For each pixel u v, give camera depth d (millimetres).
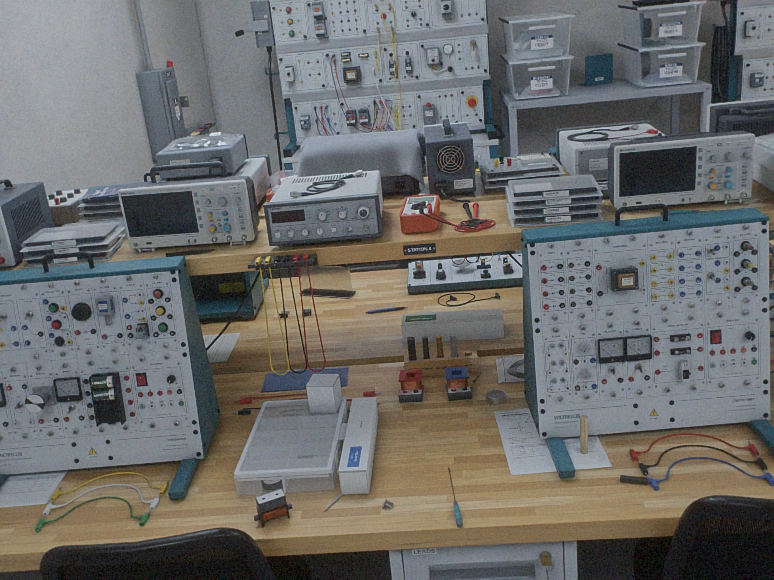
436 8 3937
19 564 1678
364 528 1630
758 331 1795
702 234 1755
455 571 1710
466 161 2186
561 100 3848
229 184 1933
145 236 1994
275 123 4182
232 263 1925
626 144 1902
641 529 1587
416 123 4131
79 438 1905
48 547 1676
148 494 1820
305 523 1664
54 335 1858
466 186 2209
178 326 1848
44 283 1835
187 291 1889
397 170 2240
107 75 3131
